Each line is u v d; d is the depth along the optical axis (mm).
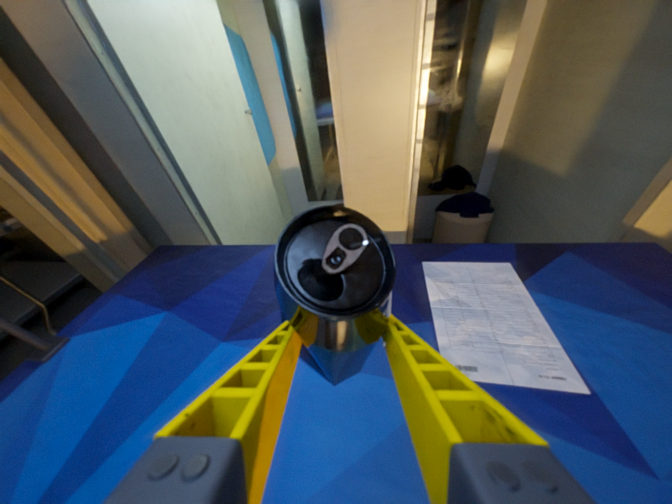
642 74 676
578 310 460
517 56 1196
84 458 385
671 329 409
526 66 1214
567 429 328
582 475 293
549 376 381
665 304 445
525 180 1228
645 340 402
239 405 62
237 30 1292
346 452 343
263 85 1472
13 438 425
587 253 568
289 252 101
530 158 1186
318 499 310
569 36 937
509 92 1292
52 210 1122
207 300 629
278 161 1781
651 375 363
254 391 63
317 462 339
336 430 366
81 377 503
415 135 604
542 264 562
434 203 1787
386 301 100
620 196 740
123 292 707
